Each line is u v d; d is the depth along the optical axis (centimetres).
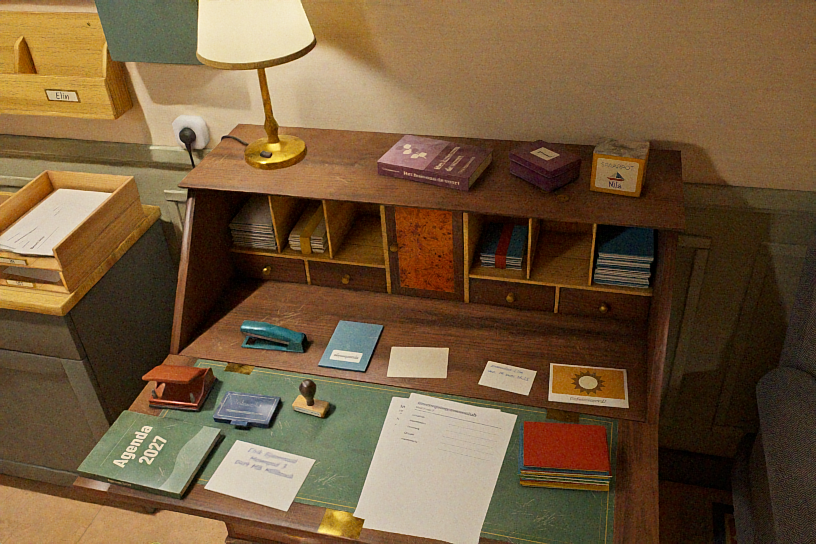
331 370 154.0
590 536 119.7
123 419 143.8
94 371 186.8
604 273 157.0
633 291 156.4
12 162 213.1
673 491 215.9
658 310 138.6
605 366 150.4
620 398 143.0
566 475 125.2
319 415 143.0
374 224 183.2
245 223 174.2
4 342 185.5
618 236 158.0
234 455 137.2
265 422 141.5
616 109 159.8
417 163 154.2
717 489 215.6
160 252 209.6
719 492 214.8
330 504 127.5
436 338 160.2
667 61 151.3
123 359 198.0
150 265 205.6
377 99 172.6
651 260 152.4
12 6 182.9
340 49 167.7
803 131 152.6
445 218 157.3
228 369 156.0
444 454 134.6
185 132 186.0
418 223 159.8
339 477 132.0
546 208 142.9
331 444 138.2
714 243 172.3
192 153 193.1
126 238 192.3
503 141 166.6
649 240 156.1
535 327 161.2
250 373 154.7
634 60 152.9
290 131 177.1
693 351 191.6
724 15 143.7
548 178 145.4
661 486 217.6
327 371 153.9
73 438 204.6
